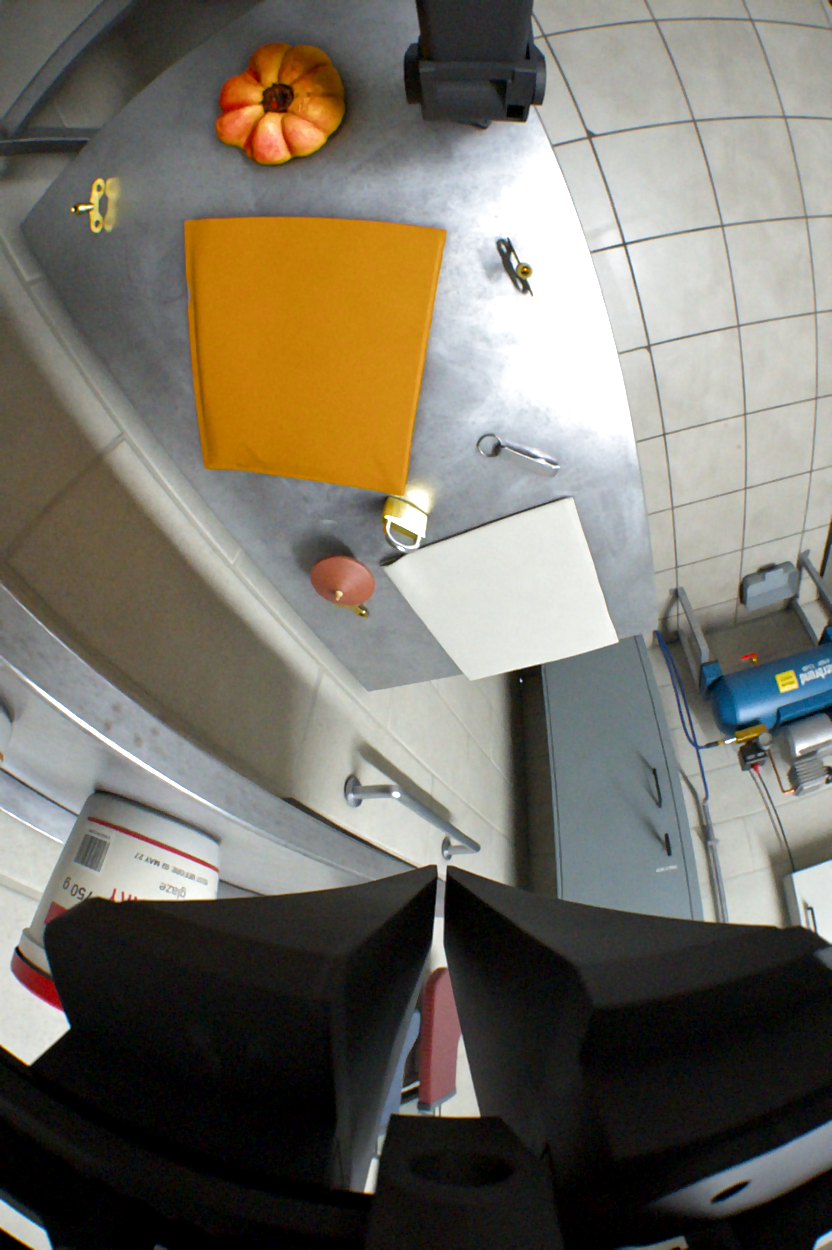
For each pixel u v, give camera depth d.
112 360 0.379
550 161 0.255
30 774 0.201
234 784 0.172
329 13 0.160
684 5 0.371
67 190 0.238
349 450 0.447
